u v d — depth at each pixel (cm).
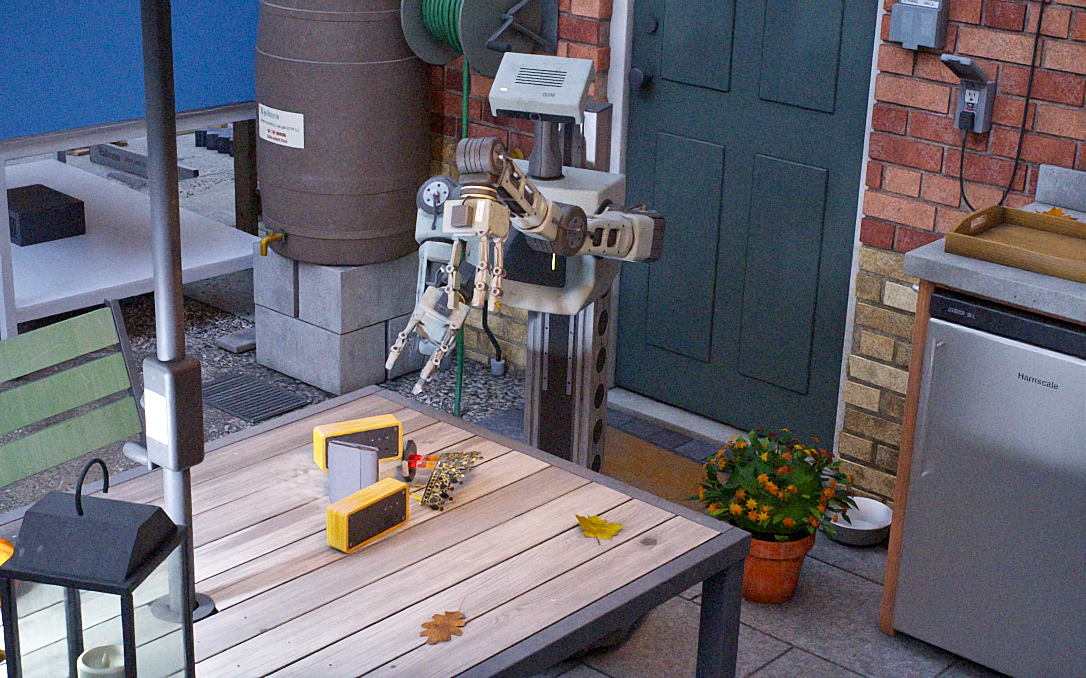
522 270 360.0
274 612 251.6
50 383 328.6
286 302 529.8
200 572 262.2
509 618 252.2
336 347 518.8
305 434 312.1
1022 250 358.2
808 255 471.1
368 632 247.1
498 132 526.4
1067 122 402.9
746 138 476.2
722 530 281.4
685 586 269.6
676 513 286.8
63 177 659.5
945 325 365.2
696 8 476.0
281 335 535.5
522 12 490.2
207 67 543.4
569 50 500.3
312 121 496.1
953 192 427.4
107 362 339.4
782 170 470.0
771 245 478.6
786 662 386.8
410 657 241.0
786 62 460.7
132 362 343.8
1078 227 378.7
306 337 527.4
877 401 457.6
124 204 627.9
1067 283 351.8
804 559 433.9
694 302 502.0
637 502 290.3
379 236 512.5
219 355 551.9
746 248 485.4
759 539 407.9
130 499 284.8
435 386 535.2
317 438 296.4
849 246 462.3
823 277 470.3
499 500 289.3
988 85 409.4
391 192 508.8
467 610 254.0
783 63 461.4
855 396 462.0
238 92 554.4
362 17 488.0
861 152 452.6
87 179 657.9
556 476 299.0
